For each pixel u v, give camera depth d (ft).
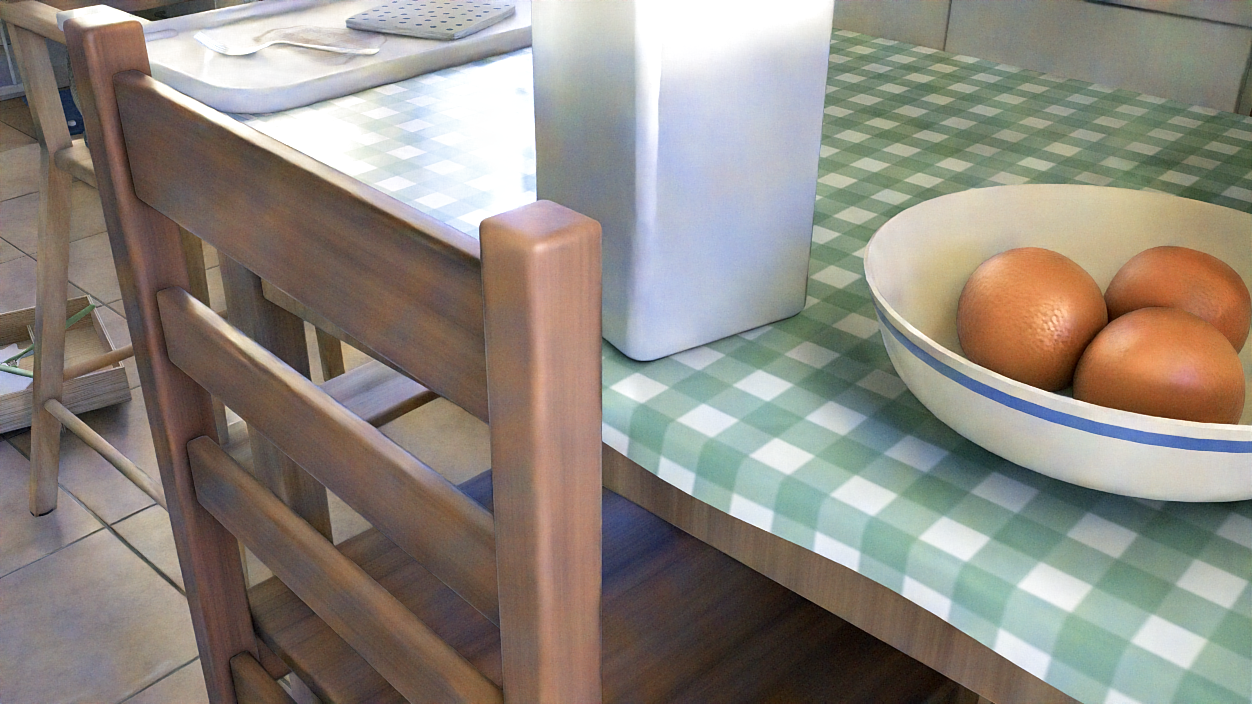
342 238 1.740
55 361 5.297
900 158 3.015
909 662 2.792
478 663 2.773
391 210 1.643
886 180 2.880
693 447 1.894
